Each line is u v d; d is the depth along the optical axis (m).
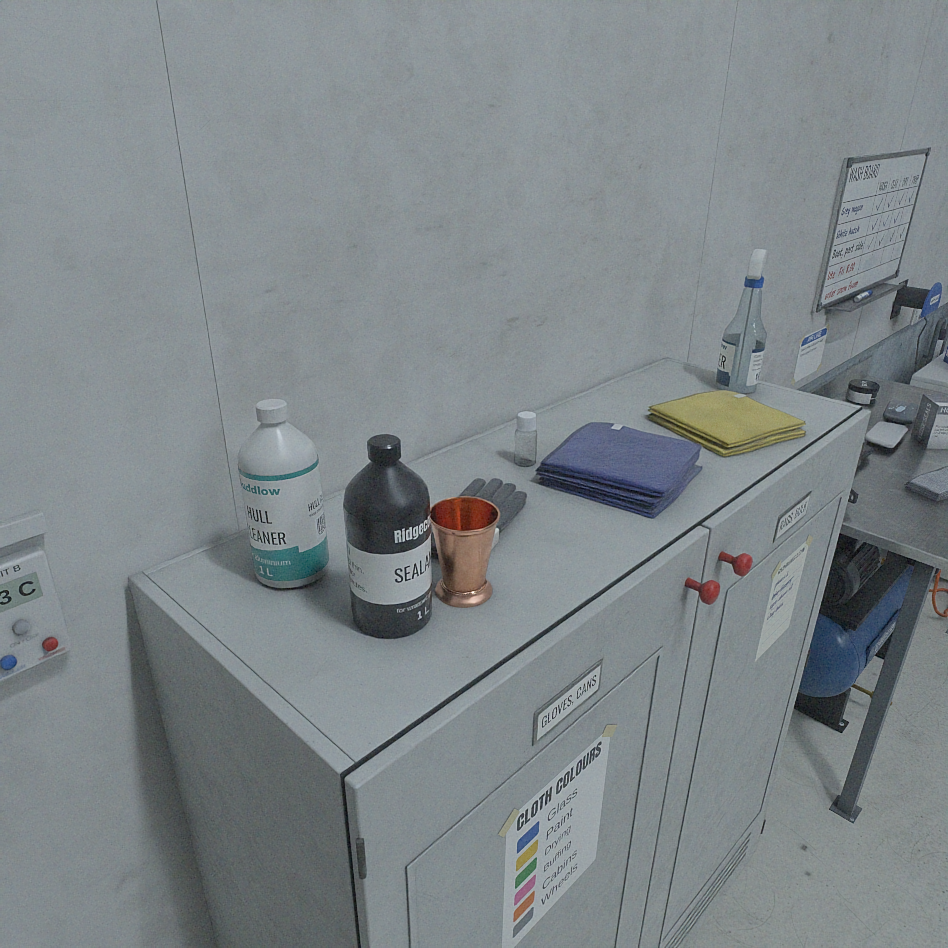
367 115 0.974
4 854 0.940
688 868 1.555
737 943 1.850
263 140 0.885
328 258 1.001
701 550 1.047
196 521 0.985
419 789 0.724
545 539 1.010
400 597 0.799
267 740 0.762
